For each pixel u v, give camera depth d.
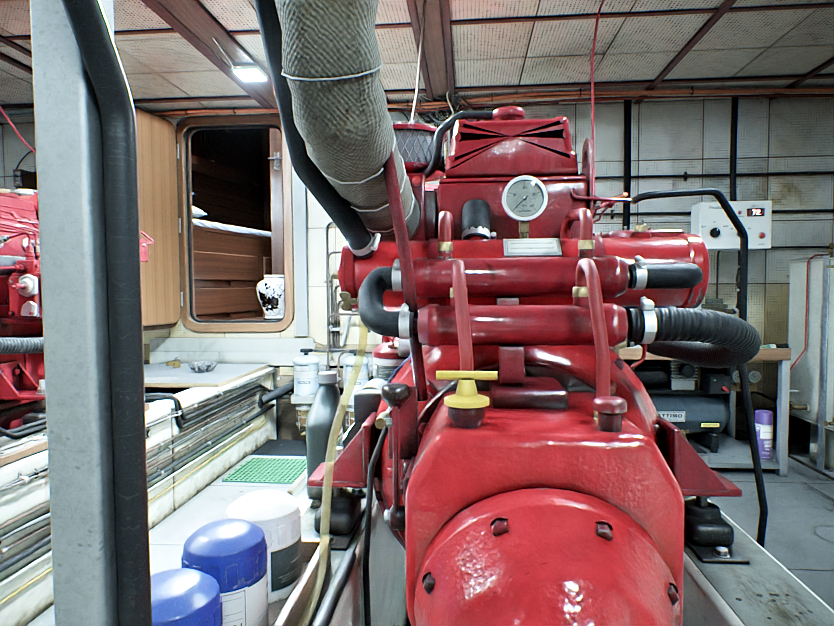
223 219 4.697
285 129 0.692
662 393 2.453
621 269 0.725
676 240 0.813
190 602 0.472
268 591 0.678
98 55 0.302
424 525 0.563
